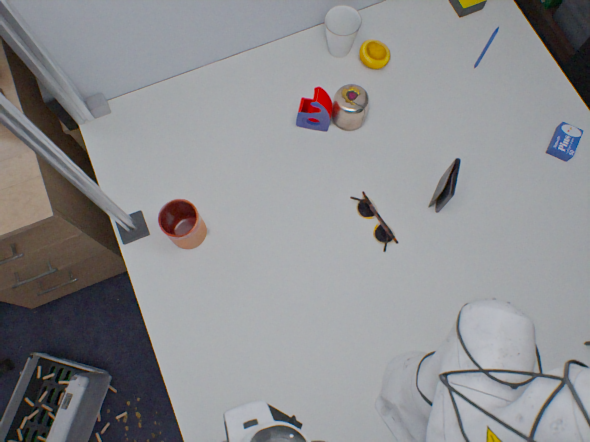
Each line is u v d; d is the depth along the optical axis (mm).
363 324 987
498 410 543
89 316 1829
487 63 1173
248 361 966
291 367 962
